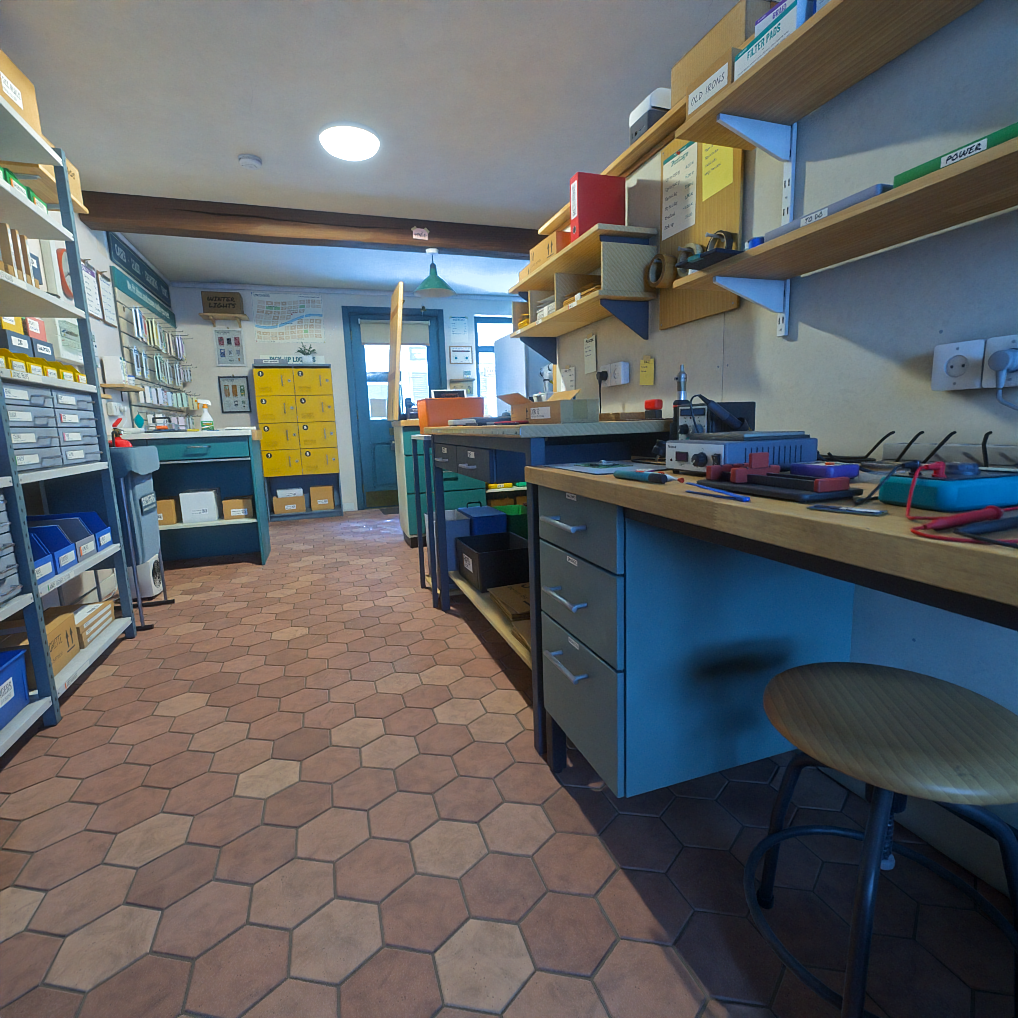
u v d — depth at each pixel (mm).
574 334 2489
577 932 977
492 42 2105
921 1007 835
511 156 3011
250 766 1495
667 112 1650
